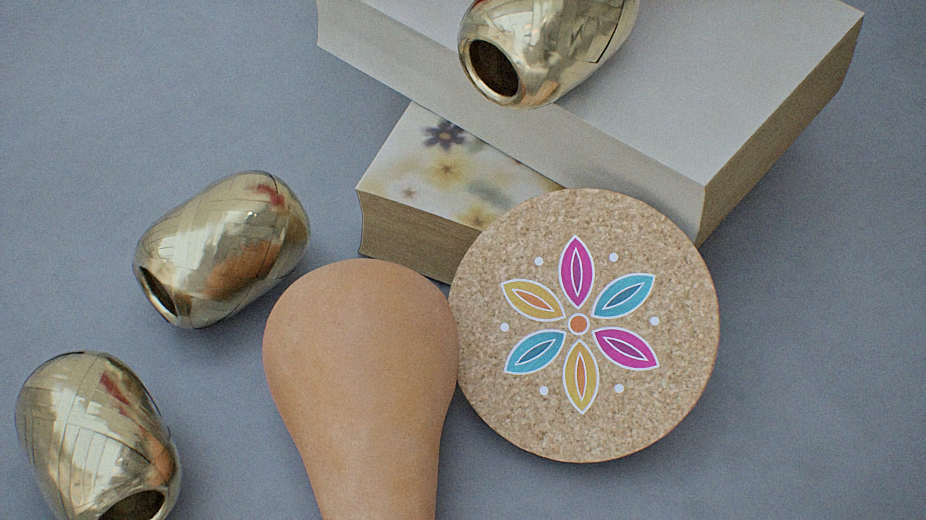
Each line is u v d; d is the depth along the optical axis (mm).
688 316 480
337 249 559
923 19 642
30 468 464
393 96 613
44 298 545
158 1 654
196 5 652
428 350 454
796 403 512
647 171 483
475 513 485
